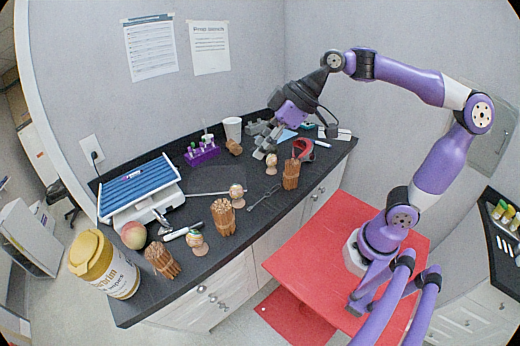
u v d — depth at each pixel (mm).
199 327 593
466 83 324
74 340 388
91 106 432
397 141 755
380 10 463
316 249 430
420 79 145
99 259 208
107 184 456
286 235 770
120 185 450
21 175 1031
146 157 688
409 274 106
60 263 917
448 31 273
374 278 180
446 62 365
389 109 717
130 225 371
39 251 675
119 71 457
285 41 961
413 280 130
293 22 838
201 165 733
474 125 104
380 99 731
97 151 512
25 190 1074
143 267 346
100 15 279
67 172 423
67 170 421
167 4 432
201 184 609
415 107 599
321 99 1010
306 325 794
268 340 740
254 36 800
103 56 380
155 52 521
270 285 1069
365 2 487
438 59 391
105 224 450
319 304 305
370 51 172
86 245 213
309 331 757
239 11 658
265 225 467
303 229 490
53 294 609
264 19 776
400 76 164
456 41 268
